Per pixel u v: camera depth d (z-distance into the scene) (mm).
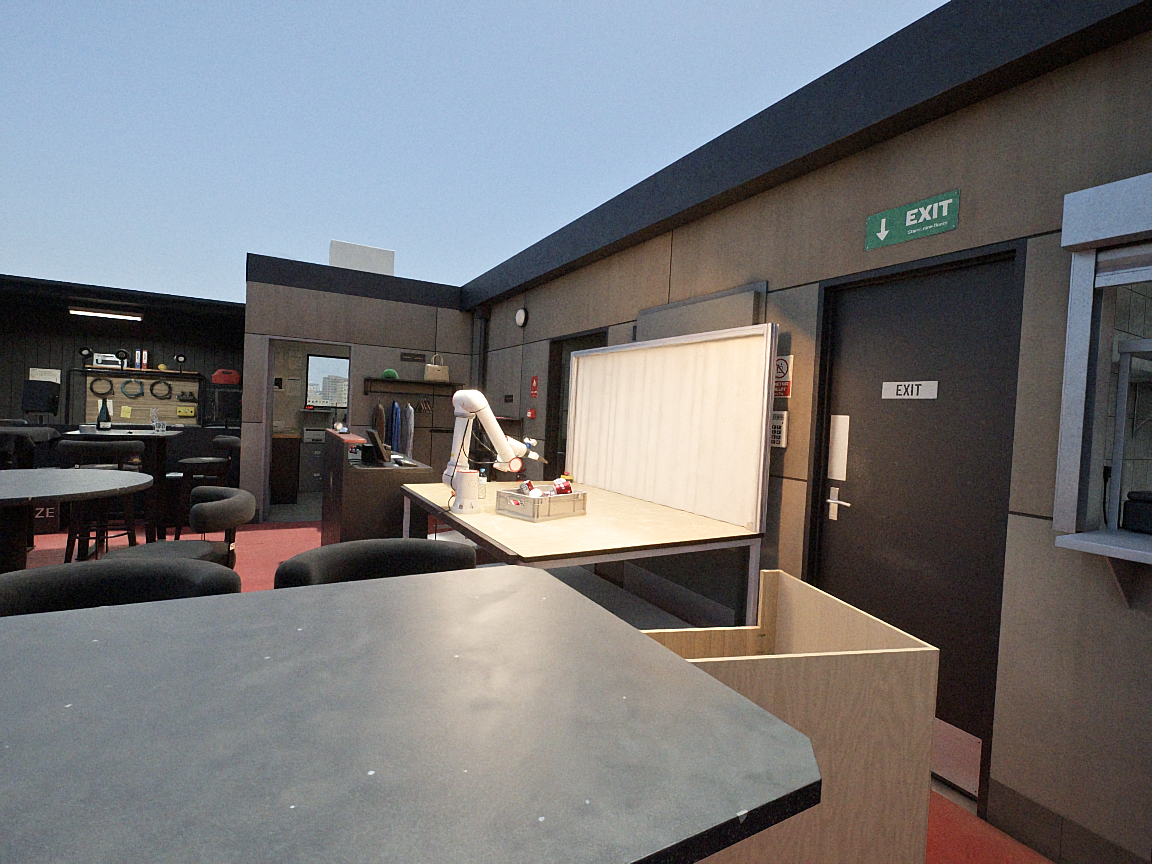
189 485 4808
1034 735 1783
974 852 1752
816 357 2540
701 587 3082
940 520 2122
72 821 435
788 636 1727
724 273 3077
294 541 5167
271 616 863
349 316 6180
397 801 475
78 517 4035
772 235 2788
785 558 2657
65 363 7064
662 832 454
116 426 5638
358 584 1035
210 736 552
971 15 1841
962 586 2048
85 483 1993
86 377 7172
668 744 577
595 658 771
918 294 2221
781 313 2723
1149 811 1548
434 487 3551
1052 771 1740
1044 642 1768
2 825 428
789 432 2660
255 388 5763
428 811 465
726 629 1758
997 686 1877
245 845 420
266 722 581
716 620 2970
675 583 3276
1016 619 1835
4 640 738
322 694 641
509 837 441
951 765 2061
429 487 3541
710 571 3024
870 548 2364
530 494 2635
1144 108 1602
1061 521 1673
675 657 787
